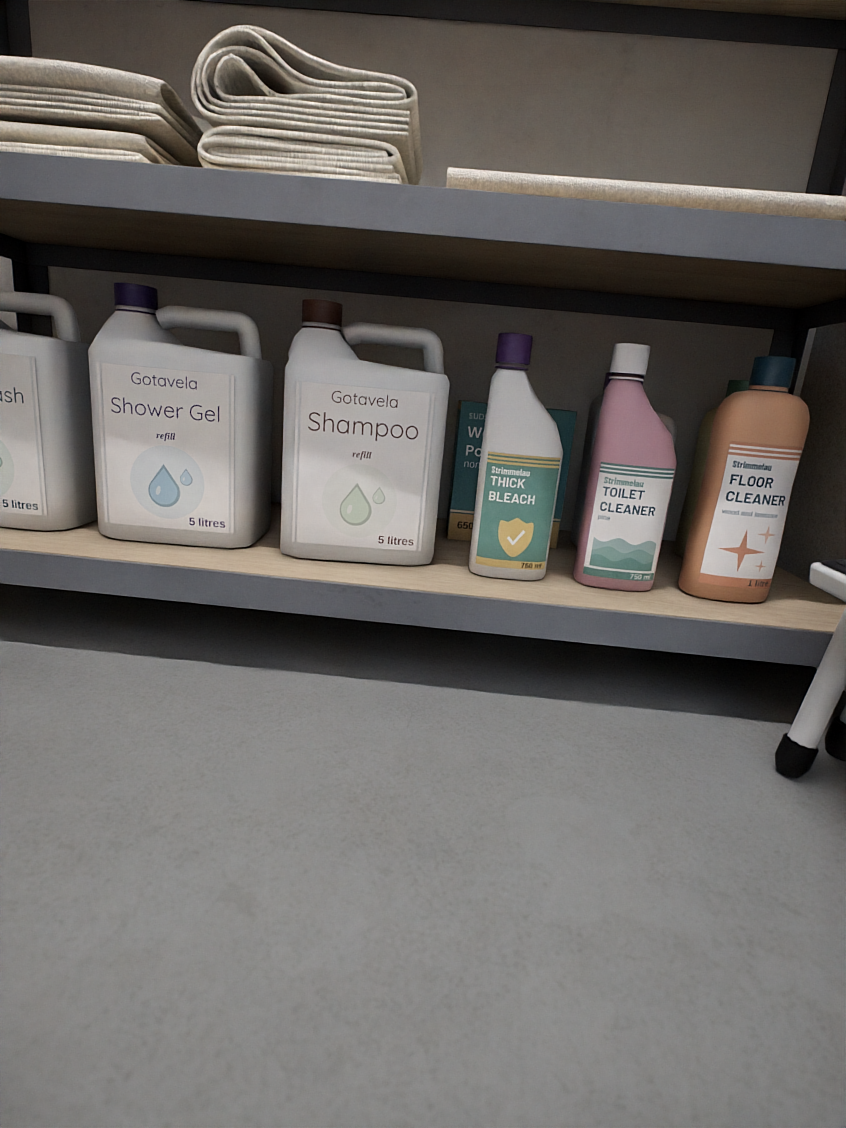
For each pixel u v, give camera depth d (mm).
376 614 637
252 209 541
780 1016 337
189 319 690
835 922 405
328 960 346
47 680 617
